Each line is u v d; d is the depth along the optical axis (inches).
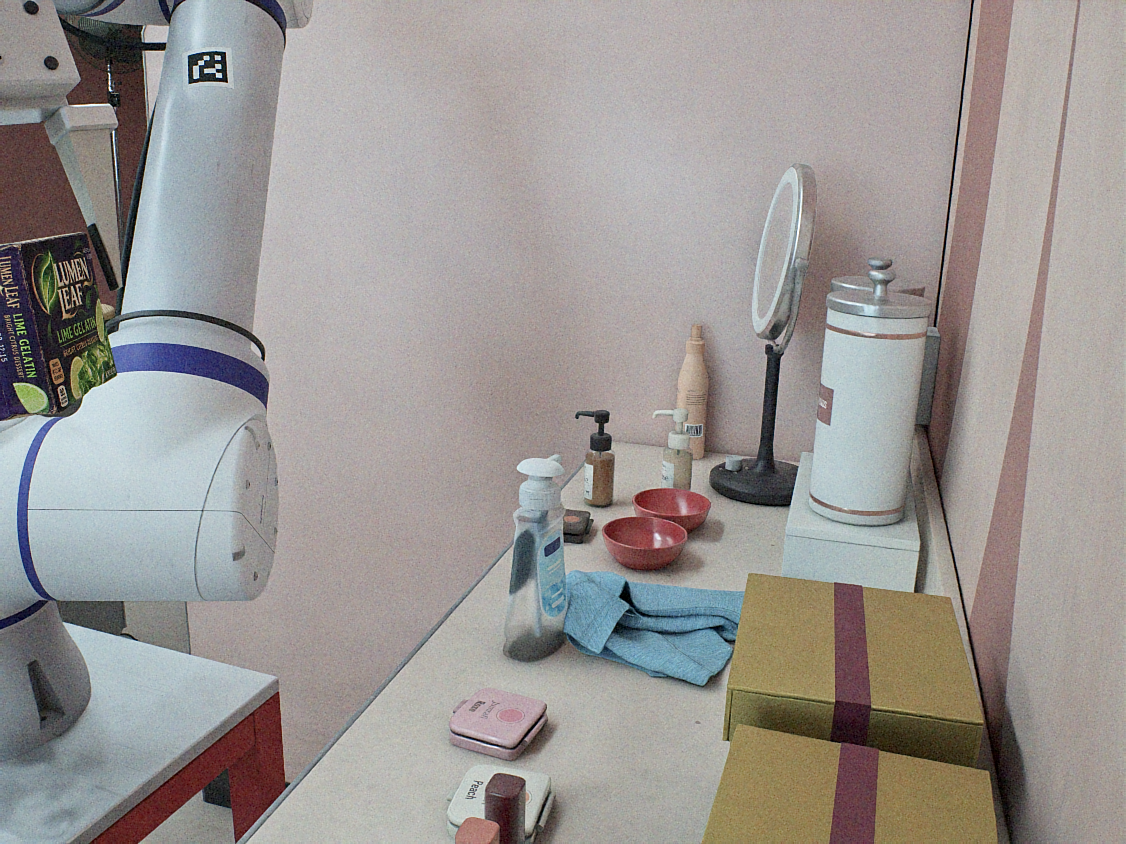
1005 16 35.51
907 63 49.13
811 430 55.12
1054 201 23.54
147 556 31.02
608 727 29.86
